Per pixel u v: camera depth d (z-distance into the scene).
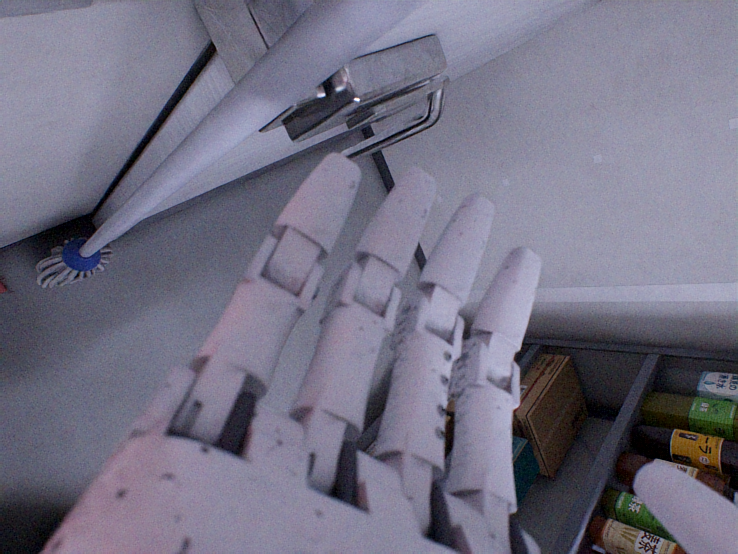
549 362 1.583
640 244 1.261
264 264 0.085
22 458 1.062
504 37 0.698
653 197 1.173
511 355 0.113
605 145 1.184
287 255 0.089
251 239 1.450
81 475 1.137
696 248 1.168
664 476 0.087
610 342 1.504
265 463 0.057
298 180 1.571
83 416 1.141
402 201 0.106
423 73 0.338
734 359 1.204
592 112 1.163
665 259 1.236
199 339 1.335
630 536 0.949
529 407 1.420
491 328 0.112
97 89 0.377
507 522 0.084
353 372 0.083
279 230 0.095
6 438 1.043
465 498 0.089
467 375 0.107
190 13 0.321
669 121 1.061
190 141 0.269
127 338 1.209
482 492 0.086
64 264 0.911
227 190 1.401
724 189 1.060
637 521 0.991
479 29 0.460
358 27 0.145
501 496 0.087
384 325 0.095
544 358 1.617
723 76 0.955
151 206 0.407
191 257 1.324
